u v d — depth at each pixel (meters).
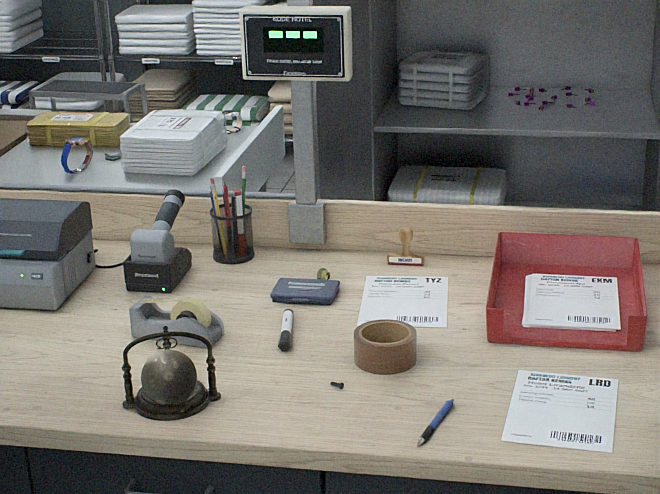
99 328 2.042
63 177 2.842
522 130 3.803
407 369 1.865
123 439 1.714
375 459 1.644
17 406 1.797
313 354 1.926
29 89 5.953
